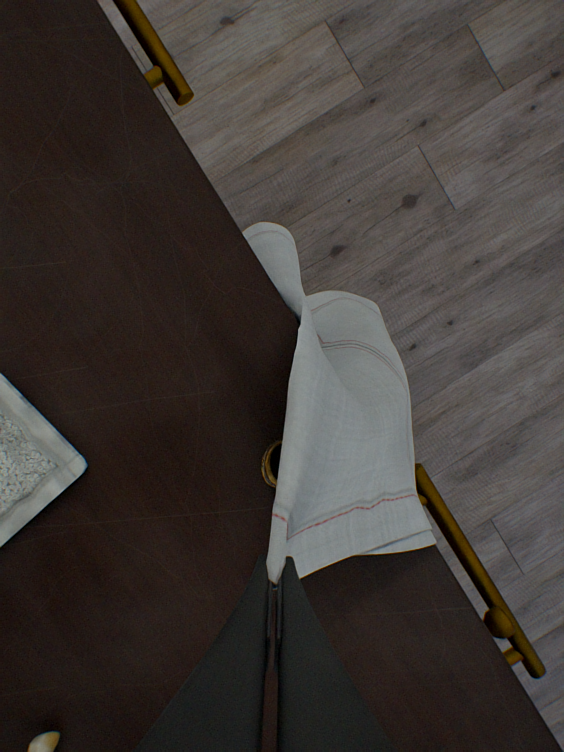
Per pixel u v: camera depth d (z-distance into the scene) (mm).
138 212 208
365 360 305
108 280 210
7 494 211
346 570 225
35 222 207
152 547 220
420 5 1022
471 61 1036
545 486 1119
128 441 216
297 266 306
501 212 1064
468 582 1129
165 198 208
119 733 227
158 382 215
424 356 1082
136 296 211
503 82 1042
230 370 216
